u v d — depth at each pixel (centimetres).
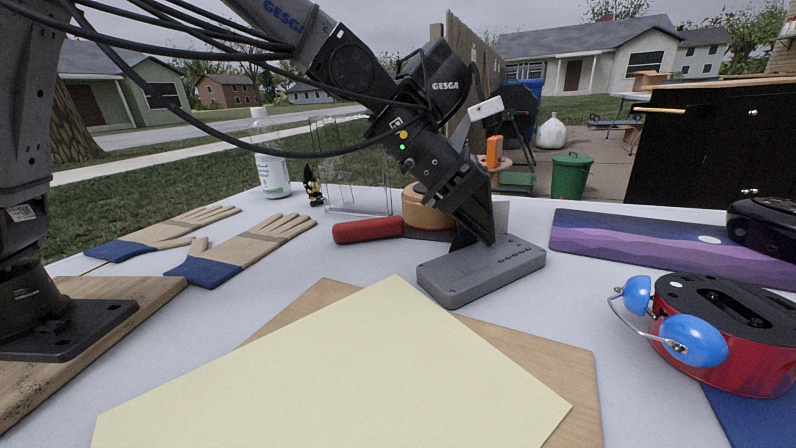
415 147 33.4
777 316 20.7
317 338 27.7
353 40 28.5
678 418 20.0
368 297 32.7
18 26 20.9
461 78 33.4
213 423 21.0
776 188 152.8
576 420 19.9
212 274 39.2
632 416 20.2
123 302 31.6
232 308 33.5
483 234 37.6
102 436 20.6
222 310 33.3
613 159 376.7
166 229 54.5
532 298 32.0
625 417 20.2
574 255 39.4
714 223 45.4
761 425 19.0
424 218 47.8
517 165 378.0
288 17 25.8
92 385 25.2
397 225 46.0
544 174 333.4
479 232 37.7
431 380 23.0
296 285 36.9
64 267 44.9
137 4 20.6
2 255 25.0
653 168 170.9
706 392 21.2
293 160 491.0
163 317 32.8
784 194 154.4
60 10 23.4
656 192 170.1
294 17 26.0
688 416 20.0
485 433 19.2
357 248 44.9
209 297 35.7
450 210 35.2
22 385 23.8
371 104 30.5
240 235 50.2
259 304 33.9
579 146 464.3
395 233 46.5
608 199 253.6
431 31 222.5
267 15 25.3
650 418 20.1
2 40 20.6
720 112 135.4
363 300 32.3
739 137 140.5
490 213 35.9
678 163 155.7
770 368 19.3
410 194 48.9
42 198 28.4
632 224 46.0
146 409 22.3
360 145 27.8
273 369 24.8
